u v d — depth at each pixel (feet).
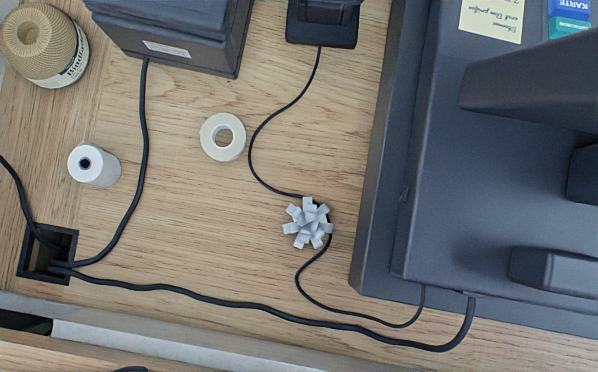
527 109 0.897
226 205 1.916
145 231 1.908
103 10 1.543
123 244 1.905
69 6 1.970
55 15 1.723
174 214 1.913
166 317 1.886
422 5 1.617
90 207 1.915
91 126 1.937
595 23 1.457
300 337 1.881
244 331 1.882
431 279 1.354
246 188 1.920
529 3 1.470
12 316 2.312
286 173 1.925
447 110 1.386
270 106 1.943
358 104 1.944
